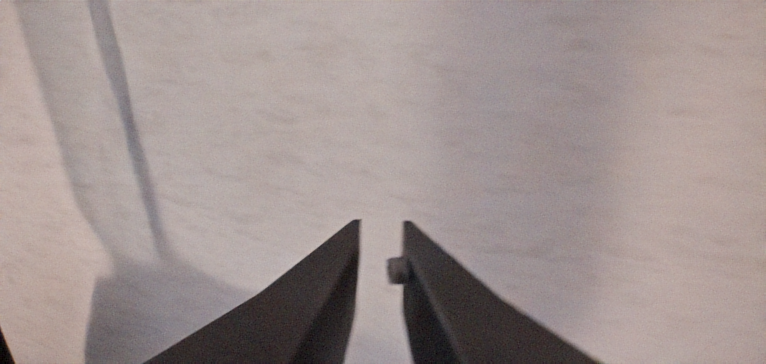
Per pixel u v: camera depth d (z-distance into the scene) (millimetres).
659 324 216
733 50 169
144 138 268
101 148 281
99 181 292
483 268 233
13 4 260
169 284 308
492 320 83
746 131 177
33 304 364
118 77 257
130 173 281
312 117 230
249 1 218
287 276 96
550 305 229
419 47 202
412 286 105
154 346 337
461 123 209
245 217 267
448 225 230
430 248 109
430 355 93
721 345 211
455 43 197
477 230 226
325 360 93
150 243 299
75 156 290
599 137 194
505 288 233
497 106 201
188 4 228
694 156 185
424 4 195
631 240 205
